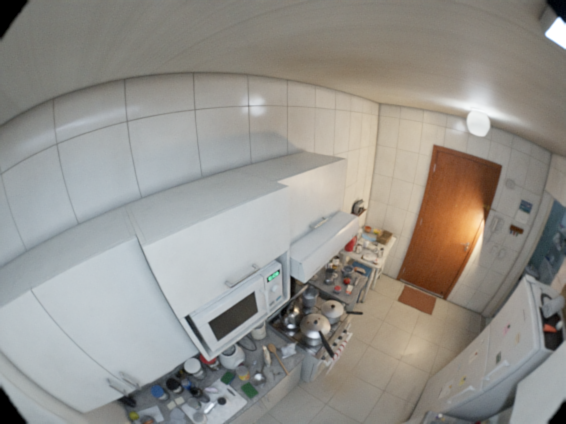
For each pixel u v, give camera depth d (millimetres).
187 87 709
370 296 2759
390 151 2454
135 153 648
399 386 1482
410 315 2347
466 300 2185
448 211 2151
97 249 402
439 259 2406
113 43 221
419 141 2138
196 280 584
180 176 835
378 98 1783
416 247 2623
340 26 325
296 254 988
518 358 347
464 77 431
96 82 396
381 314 2446
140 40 265
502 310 776
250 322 889
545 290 477
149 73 539
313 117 1401
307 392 1586
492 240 1768
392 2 181
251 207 676
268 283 901
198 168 892
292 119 1251
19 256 278
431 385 1200
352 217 1313
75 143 439
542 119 330
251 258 751
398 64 539
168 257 491
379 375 1664
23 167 270
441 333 1962
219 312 712
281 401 1496
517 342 432
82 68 248
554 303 312
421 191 2342
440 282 2467
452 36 216
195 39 356
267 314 971
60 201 440
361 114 1980
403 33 291
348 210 2408
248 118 1007
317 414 1347
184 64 550
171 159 778
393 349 1935
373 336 2153
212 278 632
